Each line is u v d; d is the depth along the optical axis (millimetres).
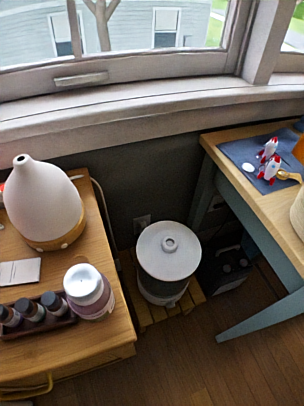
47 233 344
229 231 1273
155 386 820
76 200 370
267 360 892
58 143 470
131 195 722
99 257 396
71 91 480
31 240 360
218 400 795
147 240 591
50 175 323
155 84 522
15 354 289
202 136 595
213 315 1008
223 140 589
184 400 793
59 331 316
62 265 382
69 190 350
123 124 495
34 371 279
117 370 848
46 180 316
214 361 888
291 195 480
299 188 495
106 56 461
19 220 320
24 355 290
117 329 325
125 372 846
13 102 444
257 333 964
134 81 531
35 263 373
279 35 475
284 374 855
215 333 959
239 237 1280
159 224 629
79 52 436
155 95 488
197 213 805
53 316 325
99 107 441
